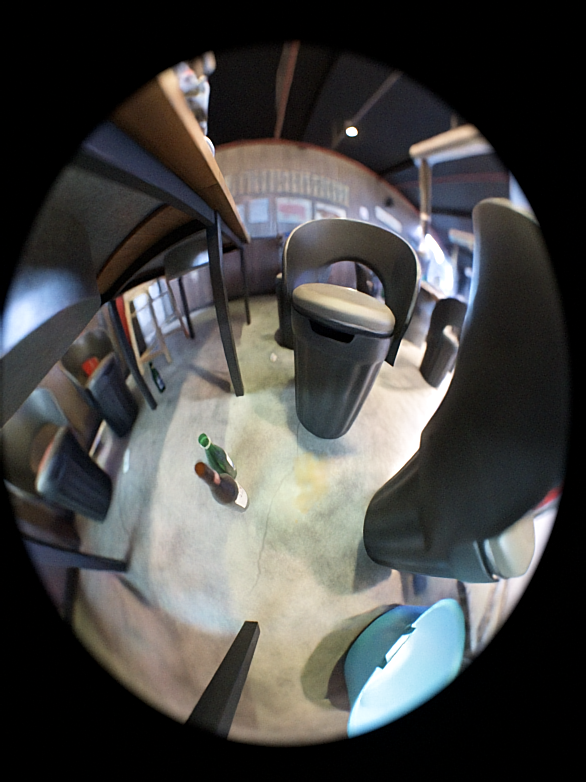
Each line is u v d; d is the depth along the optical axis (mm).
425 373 746
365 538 263
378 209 1062
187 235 228
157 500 313
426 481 104
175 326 1747
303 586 202
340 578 202
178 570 165
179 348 1130
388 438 503
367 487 390
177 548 222
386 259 285
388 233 221
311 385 408
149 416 585
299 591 191
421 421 529
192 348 1084
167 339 1399
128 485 289
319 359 343
